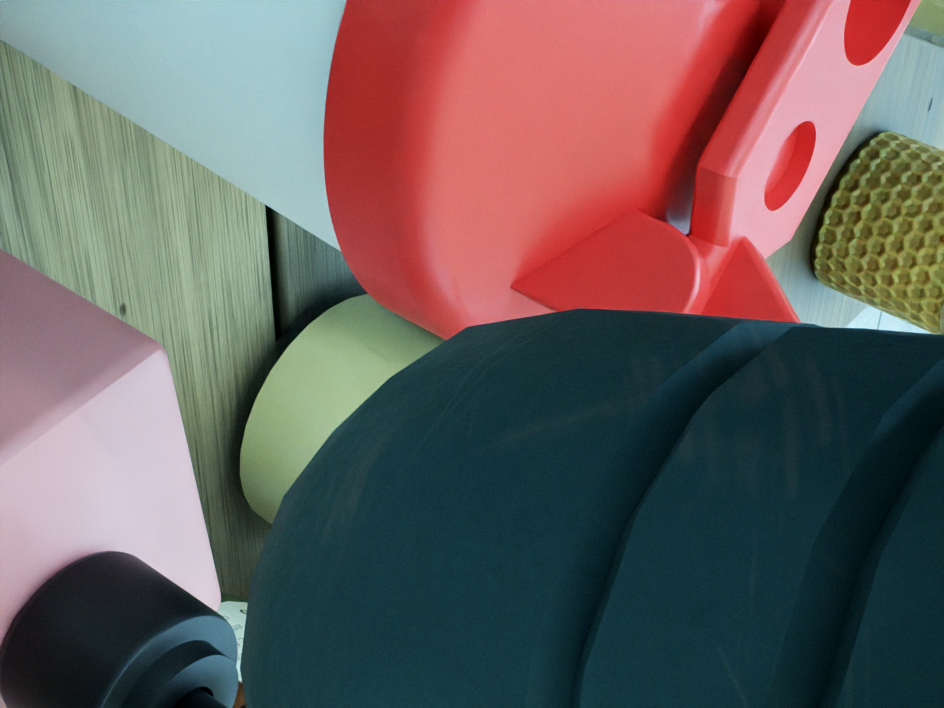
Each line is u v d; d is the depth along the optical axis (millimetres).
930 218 439
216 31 248
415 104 221
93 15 268
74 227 449
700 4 229
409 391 54
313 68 236
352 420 56
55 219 442
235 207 498
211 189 486
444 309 244
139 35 261
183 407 520
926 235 439
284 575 53
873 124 458
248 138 254
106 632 278
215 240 497
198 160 282
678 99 232
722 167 230
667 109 231
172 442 310
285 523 56
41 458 284
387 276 244
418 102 221
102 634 278
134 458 299
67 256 452
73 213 447
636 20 225
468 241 234
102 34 269
